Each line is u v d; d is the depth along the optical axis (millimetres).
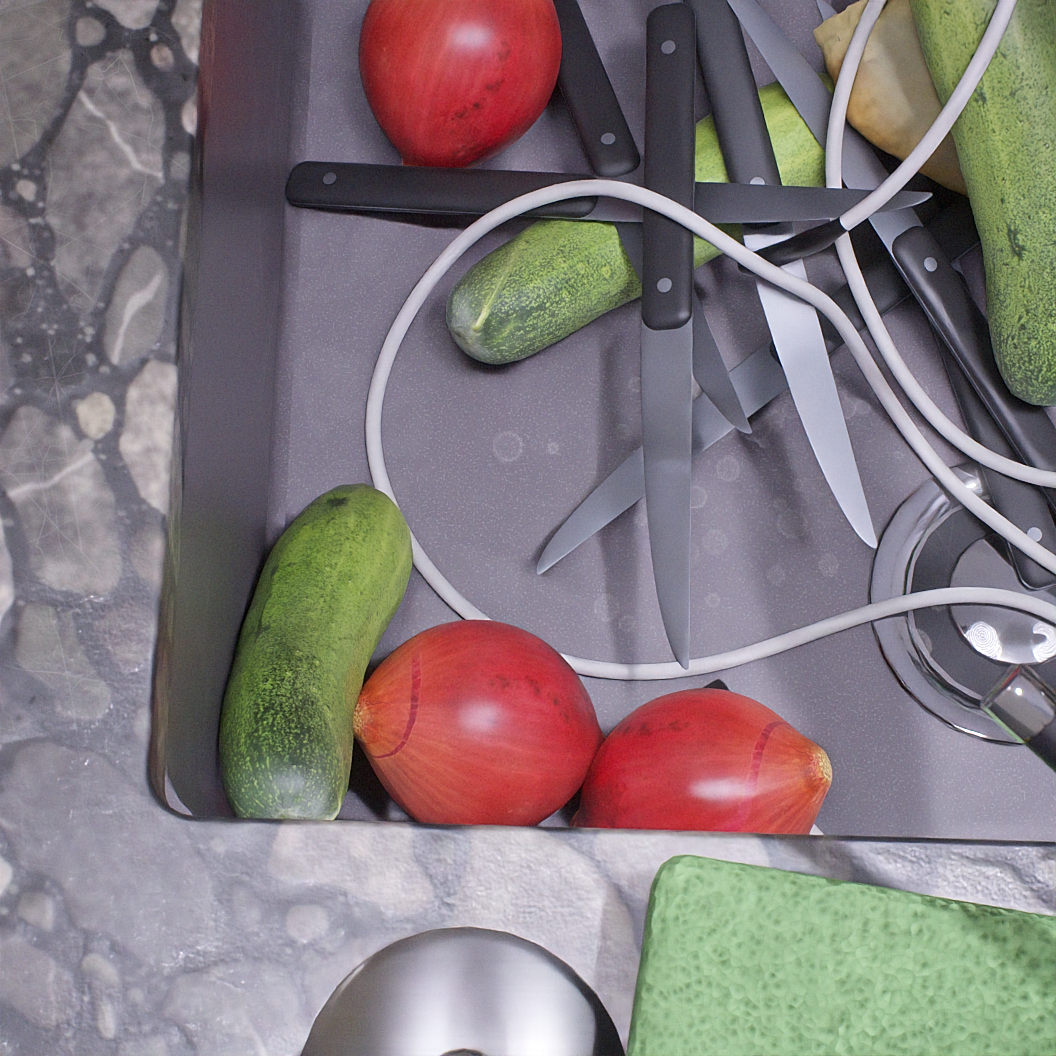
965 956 529
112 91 629
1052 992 527
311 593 744
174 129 627
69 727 584
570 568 825
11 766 581
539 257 807
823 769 743
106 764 581
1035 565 820
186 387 627
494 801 746
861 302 830
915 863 579
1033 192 770
